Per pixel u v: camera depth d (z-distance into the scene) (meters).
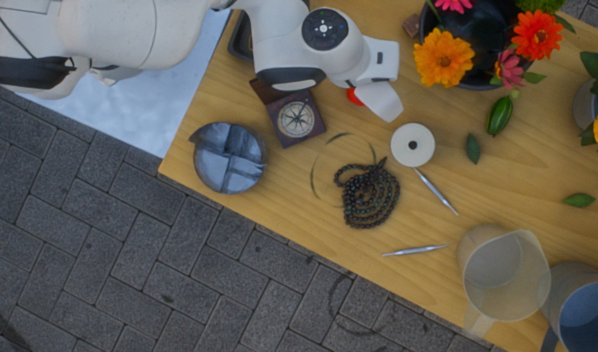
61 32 1.054
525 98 1.490
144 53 1.083
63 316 2.400
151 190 2.342
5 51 1.059
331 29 1.183
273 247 2.317
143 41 1.070
